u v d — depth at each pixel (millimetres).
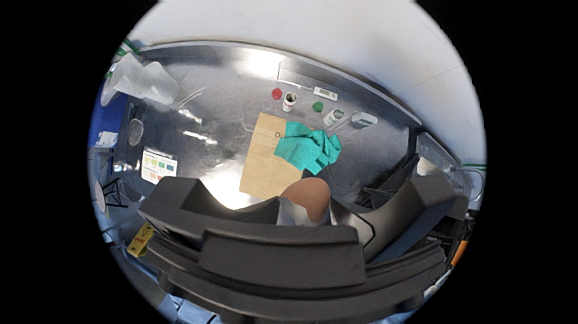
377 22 204
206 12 256
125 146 388
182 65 423
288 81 471
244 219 66
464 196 55
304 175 478
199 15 264
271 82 465
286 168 467
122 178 384
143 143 406
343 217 91
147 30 245
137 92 392
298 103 475
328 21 266
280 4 238
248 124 458
